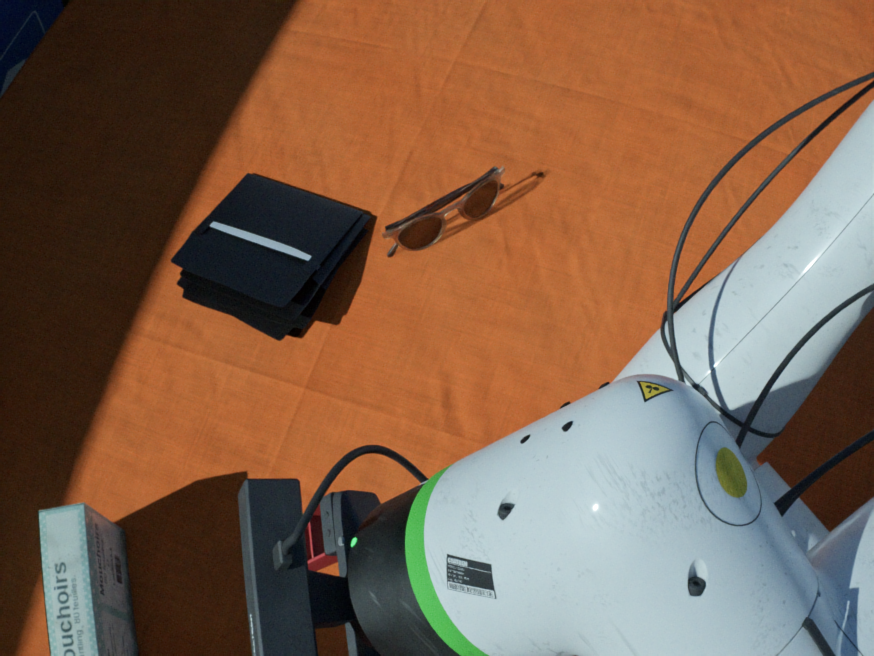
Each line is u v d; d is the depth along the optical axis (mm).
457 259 1058
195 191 1089
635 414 359
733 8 1204
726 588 358
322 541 574
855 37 1197
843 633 389
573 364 1017
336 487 969
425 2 1195
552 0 1199
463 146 1111
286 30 1179
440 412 998
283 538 476
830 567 419
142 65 1163
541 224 1075
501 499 388
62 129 1128
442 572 409
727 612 359
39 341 1021
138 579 932
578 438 366
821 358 666
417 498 442
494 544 387
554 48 1167
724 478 364
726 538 359
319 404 999
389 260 1057
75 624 801
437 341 1024
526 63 1157
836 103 1151
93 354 1016
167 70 1158
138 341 1022
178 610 922
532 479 377
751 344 660
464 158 1105
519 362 1017
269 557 469
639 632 364
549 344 1025
